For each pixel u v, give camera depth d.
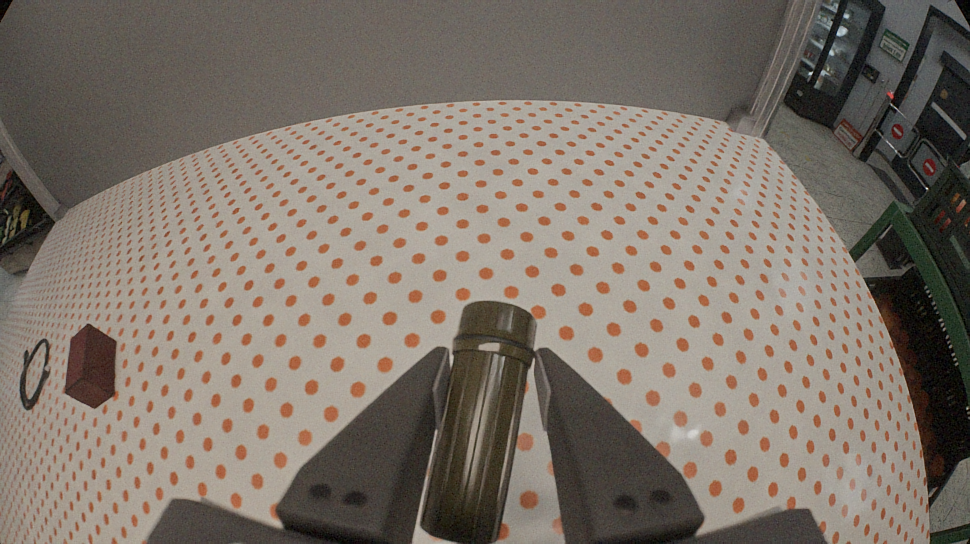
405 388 0.094
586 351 0.243
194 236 0.329
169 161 0.463
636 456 0.062
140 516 0.142
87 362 0.178
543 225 0.315
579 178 0.356
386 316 0.263
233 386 0.225
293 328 0.257
